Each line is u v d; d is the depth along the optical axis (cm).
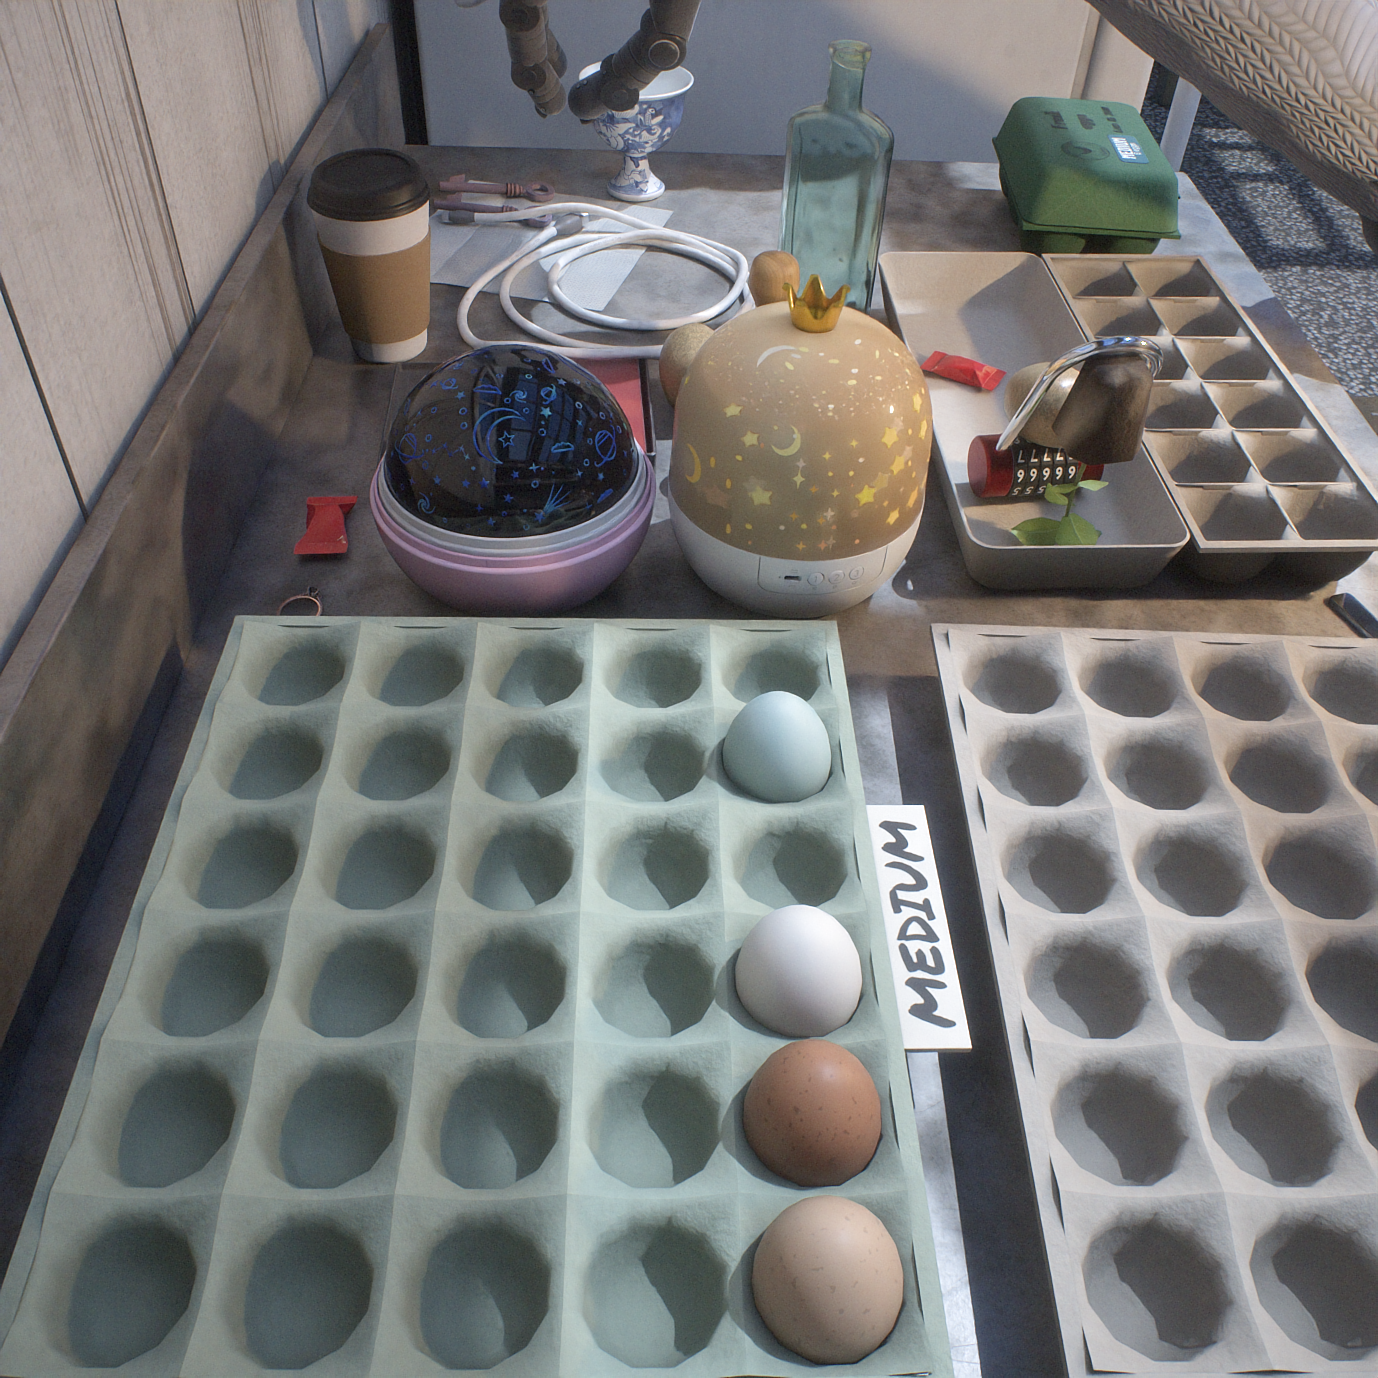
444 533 52.0
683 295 79.9
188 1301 34.7
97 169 47.7
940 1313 33.1
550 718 48.7
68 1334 33.2
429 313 72.6
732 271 81.3
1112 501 64.1
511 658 52.3
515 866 46.2
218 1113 38.7
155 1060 37.8
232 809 44.9
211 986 42.2
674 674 52.9
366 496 63.3
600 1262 35.0
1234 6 62.6
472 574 52.3
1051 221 80.9
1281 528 59.3
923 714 53.4
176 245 55.9
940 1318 33.0
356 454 65.9
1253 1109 39.9
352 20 85.6
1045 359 74.3
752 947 39.2
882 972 40.8
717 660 51.4
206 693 52.9
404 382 70.7
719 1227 34.7
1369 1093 39.6
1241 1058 39.1
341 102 78.4
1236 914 43.1
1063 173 79.5
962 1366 34.8
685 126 102.8
